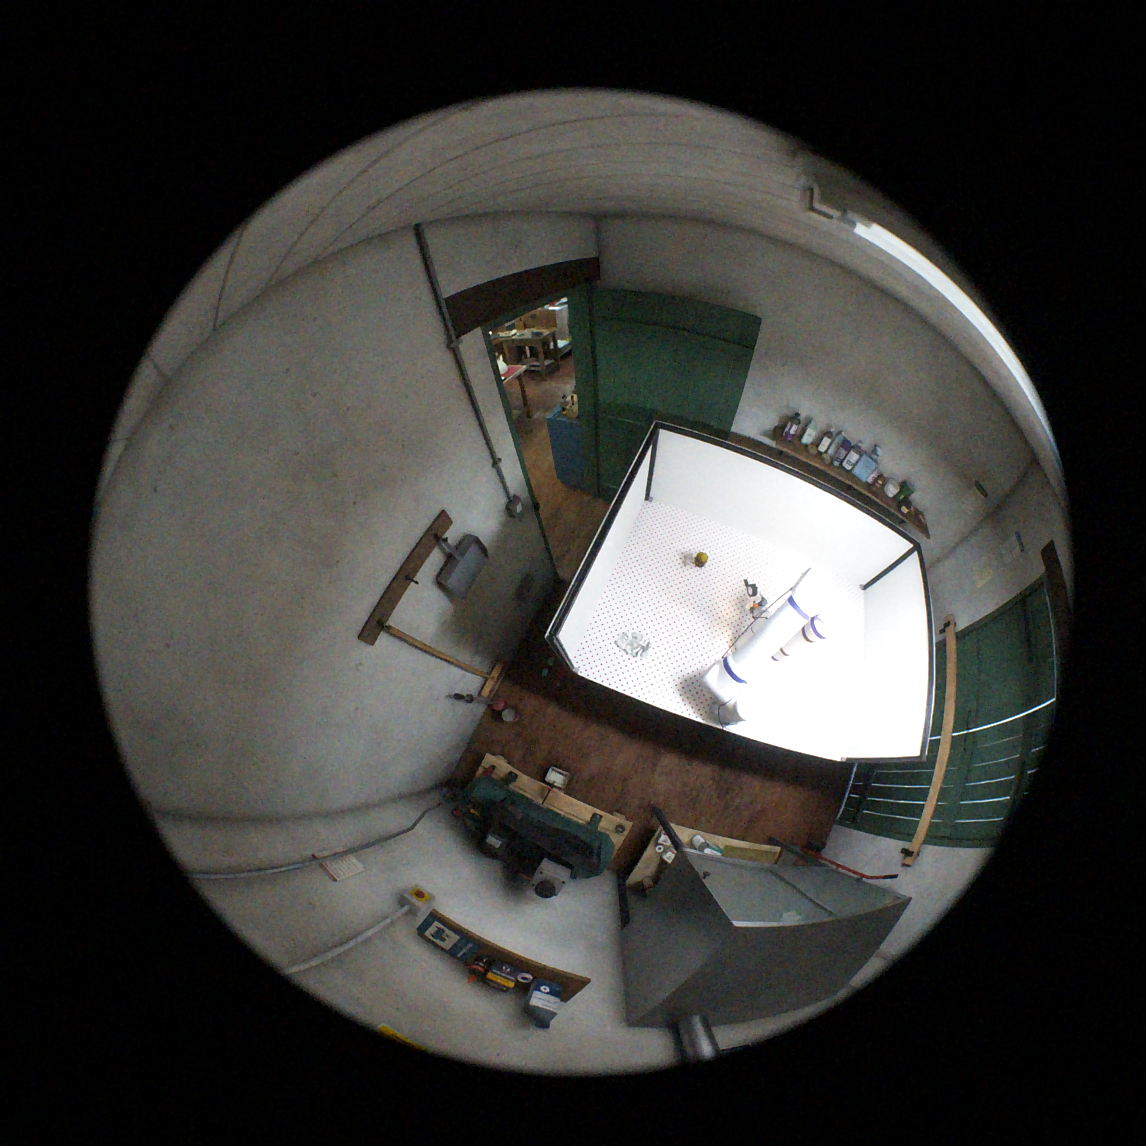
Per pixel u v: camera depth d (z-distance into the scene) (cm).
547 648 243.1
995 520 57.7
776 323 100.8
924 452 92.2
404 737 129.4
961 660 85.0
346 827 77.7
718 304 109.1
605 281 122.3
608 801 185.5
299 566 59.2
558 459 288.8
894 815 83.9
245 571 42.3
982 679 56.9
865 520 122.3
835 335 84.0
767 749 188.5
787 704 137.1
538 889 83.9
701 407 167.4
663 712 213.2
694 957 34.8
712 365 137.7
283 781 55.4
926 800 62.2
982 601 71.8
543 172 17.1
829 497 127.9
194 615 27.6
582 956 57.6
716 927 41.6
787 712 135.0
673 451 161.3
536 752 206.2
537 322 383.8
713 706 139.5
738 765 186.7
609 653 161.0
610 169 16.6
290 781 58.8
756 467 141.5
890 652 113.2
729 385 143.5
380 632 96.6
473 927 59.2
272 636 53.8
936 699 100.3
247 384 25.3
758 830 157.2
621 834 161.9
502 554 167.5
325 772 77.5
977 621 74.6
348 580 78.2
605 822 167.3
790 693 139.6
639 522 197.8
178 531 20.3
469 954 38.9
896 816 81.3
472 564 135.3
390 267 37.7
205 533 28.4
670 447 159.8
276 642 55.4
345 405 54.2
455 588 129.5
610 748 204.3
